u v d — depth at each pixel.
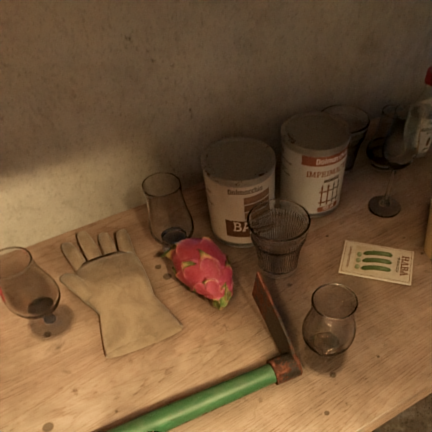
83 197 0.712
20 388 0.538
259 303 0.569
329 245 0.680
